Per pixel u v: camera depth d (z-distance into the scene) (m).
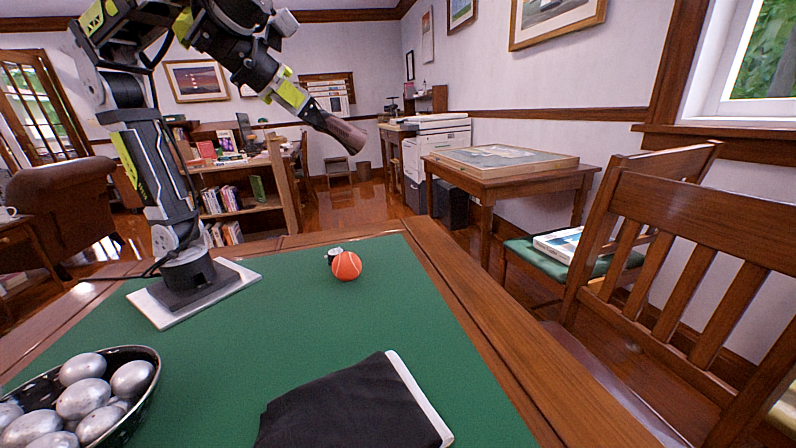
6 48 3.545
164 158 0.544
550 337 0.445
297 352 0.459
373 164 5.087
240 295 0.622
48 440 0.280
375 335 0.480
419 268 0.665
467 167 1.574
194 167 2.170
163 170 0.546
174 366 0.453
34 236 2.079
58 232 2.364
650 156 0.863
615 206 0.728
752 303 1.028
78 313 0.608
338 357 0.443
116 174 3.843
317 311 0.550
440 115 2.722
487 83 2.408
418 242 0.792
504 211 2.473
